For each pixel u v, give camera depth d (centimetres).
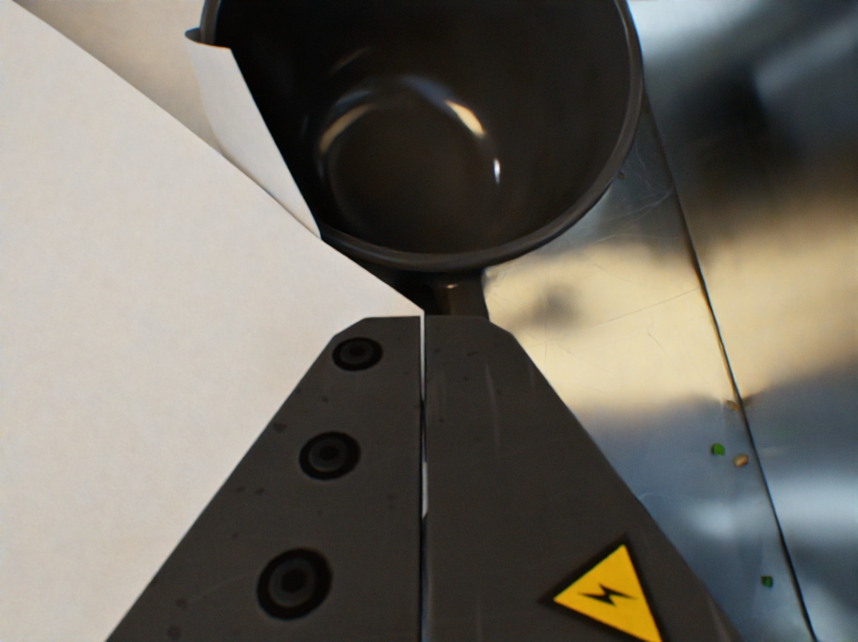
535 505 7.4
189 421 14.6
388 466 7.9
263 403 14.2
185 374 14.5
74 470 14.7
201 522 7.3
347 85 22.1
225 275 13.8
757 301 21.0
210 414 14.5
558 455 8.0
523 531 7.1
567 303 23.1
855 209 16.5
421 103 22.9
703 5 20.6
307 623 6.3
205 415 14.5
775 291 20.1
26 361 15.1
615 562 6.8
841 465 18.9
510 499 7.5
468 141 23.0
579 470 7.8
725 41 19.9
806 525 21.1
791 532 21.9
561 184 19.1
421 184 22.5
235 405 14.4
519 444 8.1
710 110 21.3
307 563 6.8
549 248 23.4
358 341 9.8
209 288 14.0
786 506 21.9
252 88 17.9
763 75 18.7
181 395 14.6
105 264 14.7
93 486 14.7
